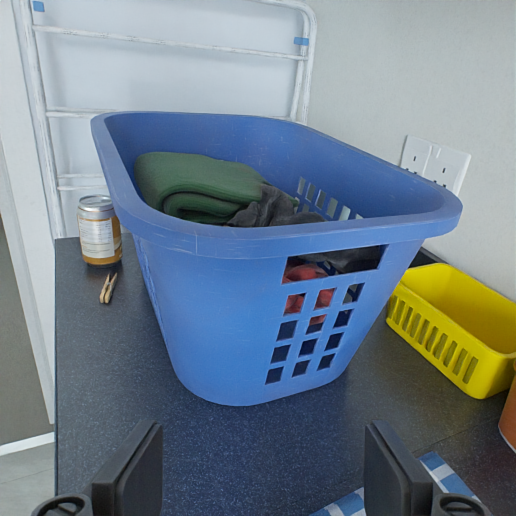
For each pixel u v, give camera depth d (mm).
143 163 601
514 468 436
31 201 955
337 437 446
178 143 699
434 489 108
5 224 1062
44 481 1265
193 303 359
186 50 953
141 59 923
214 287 339
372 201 546
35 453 1342
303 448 429
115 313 592
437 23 671
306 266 491
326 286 382
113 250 687
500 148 598
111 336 548
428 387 530
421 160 723
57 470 379
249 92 1064
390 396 508
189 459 403
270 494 381
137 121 654
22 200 946
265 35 1013
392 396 509
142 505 112
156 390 475
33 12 804
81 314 582
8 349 1738
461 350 515
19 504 1198
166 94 981
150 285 498
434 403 506
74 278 660
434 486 109
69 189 812
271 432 442
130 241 794
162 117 674
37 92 721
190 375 448
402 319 604
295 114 1012
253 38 1004
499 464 438
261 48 1024
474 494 404
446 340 533
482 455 446
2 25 784
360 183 568
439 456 425
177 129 690
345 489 394
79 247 751
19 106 857
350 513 362
